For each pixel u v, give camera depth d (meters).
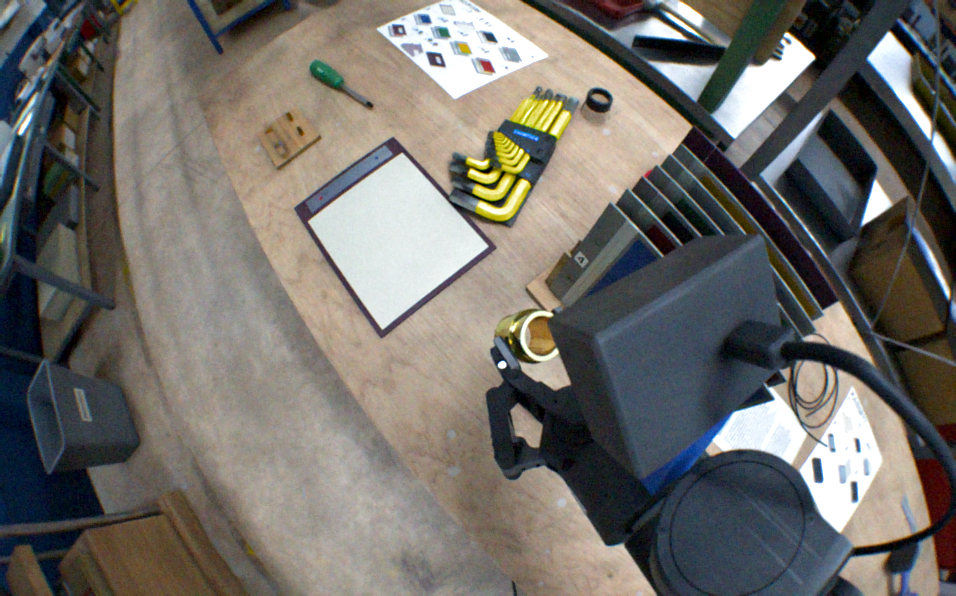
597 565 0.397
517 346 0.286
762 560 0.077
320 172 0.551
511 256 0.512
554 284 0.473
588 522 0.416
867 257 0.487
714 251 0.100
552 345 0.298
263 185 0.547
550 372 0.470
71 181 1.409
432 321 0.487
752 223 0.329
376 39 0.646
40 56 1.057
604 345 0.084
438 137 0.568
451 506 0.422
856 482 0.402
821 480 0.411
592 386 0.097
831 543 0.067
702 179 0.352
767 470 0.097
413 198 0.532
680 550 0.092
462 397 0.461
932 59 1.106
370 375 0.467
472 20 0.660
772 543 0.079
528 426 0.452
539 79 0.608
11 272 0.666
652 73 0.645
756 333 0.084
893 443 0.415
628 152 0.565
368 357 0.473
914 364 0.435
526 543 0.409
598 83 0.609
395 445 0.443
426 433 0.448
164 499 1.029
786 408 0.450
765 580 0.072
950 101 0.267
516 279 0.504
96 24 2.107
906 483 0.383
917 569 0.295
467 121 0.577
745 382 0.096
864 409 0.440
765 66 0.668
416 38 0.643
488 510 0.421
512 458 0.213
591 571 0.395
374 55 0.630
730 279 0.091
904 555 0.291
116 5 2.313
